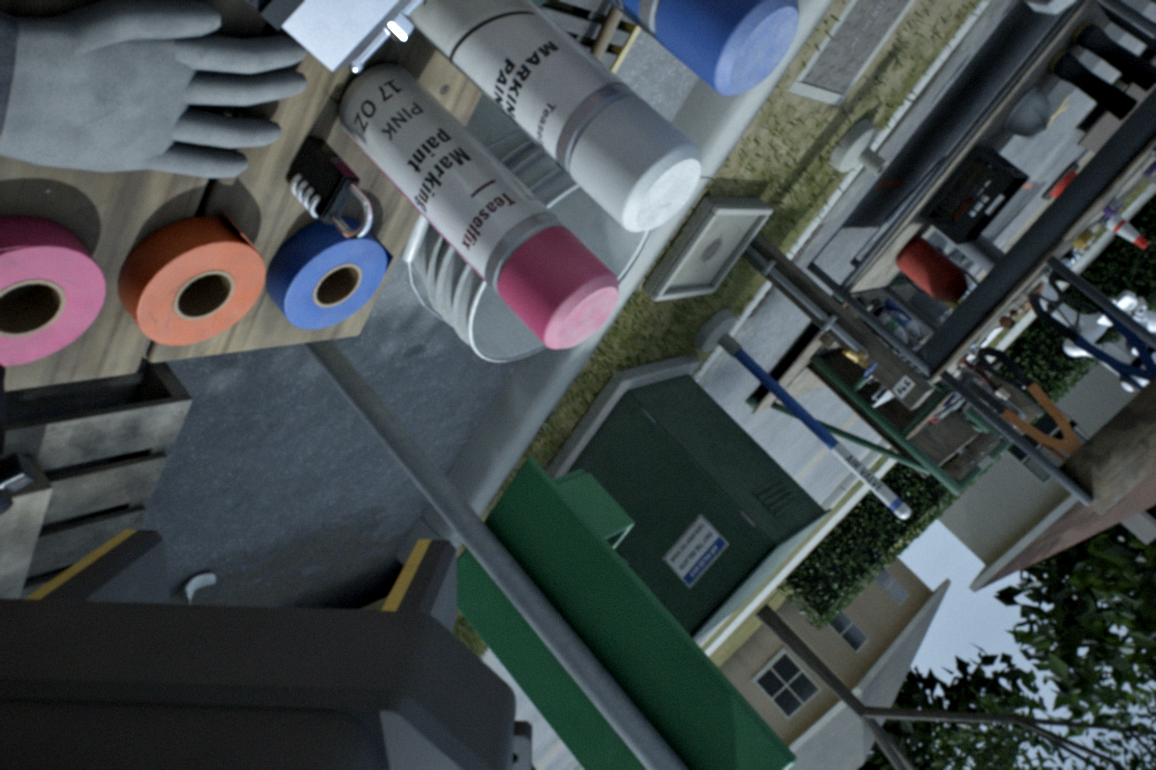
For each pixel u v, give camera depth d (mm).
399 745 139
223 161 624
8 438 1669
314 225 762
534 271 608
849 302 4731
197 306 711
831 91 3069
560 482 1268
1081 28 4151
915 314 5192
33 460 1725
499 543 1284
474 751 141
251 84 597
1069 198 4110
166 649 146
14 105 502
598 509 1261
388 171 674
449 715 143
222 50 565
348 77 681
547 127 585
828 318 3276
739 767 1130
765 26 512
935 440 6117
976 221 4450
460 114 795
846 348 3138
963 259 7751
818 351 5996
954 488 5551
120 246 648
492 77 604
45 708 135
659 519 3568
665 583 3593
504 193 632
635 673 1200
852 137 3409
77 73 508
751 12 502
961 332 4447
